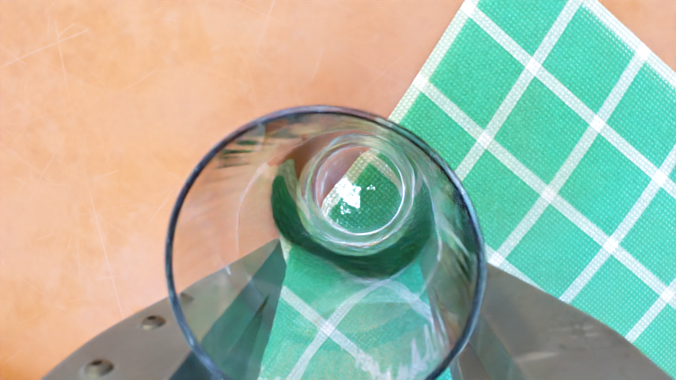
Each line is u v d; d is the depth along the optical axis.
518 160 0.171
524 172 0.171
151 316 0.086
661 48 0.164
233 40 0.176
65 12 0.180
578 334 0.075
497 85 0.168
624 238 0.170
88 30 0.180
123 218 0.186
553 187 0.171
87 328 0.192
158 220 0.185
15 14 0.181
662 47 0.164
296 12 0.173
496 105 0.169
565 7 0.164
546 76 0.167
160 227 0.185
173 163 0.182
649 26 0.163
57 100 0.183
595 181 0.169
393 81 0.173
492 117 0.170
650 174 0.167
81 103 0.183
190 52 0.177
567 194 0.170
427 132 0.172
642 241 0.170
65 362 0.073
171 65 0.178
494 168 0.171
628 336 0.174
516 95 0.168
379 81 0.173
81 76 0.182
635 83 0.164
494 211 0.173
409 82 0.172
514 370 0.070
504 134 0.170
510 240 0.174
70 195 0.187
